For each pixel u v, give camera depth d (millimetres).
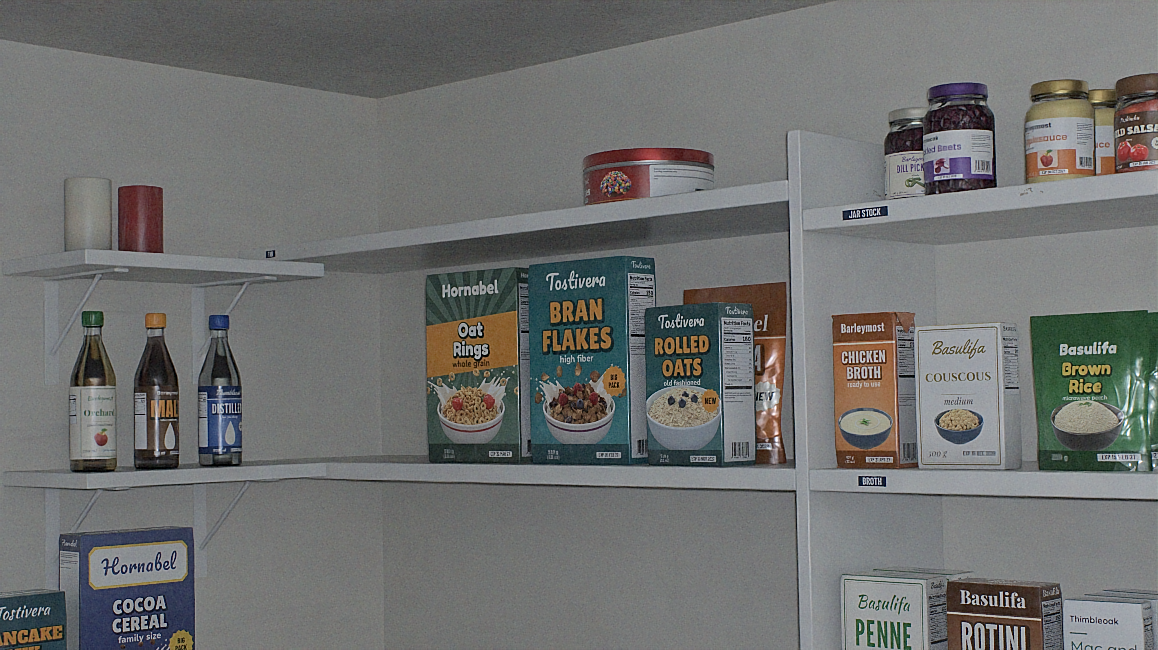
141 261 2451
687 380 2221
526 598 2818
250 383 2874
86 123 2665
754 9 2461
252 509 2865
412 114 3043
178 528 2526
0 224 2550
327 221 3013
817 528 2063
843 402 2054
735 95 2539
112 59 2705
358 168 3072
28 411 2569
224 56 2716
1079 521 2145
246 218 2884
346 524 3013
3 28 2491
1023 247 2207
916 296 2255
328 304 3006
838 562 2092
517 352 2464
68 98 2644
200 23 2483
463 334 2534
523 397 2467
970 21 2267
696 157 2340
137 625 2469
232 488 2837
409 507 3025
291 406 2935
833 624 2078
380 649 3058
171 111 2783
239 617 2835
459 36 2602
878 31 2367
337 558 2995
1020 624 1894
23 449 2560
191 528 2543
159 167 2761
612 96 2710
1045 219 1986
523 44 2668
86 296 2527
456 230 2494
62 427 2610
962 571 2066
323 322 2996
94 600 2422
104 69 2694
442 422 2559
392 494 3058
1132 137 1823
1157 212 1933
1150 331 1874
